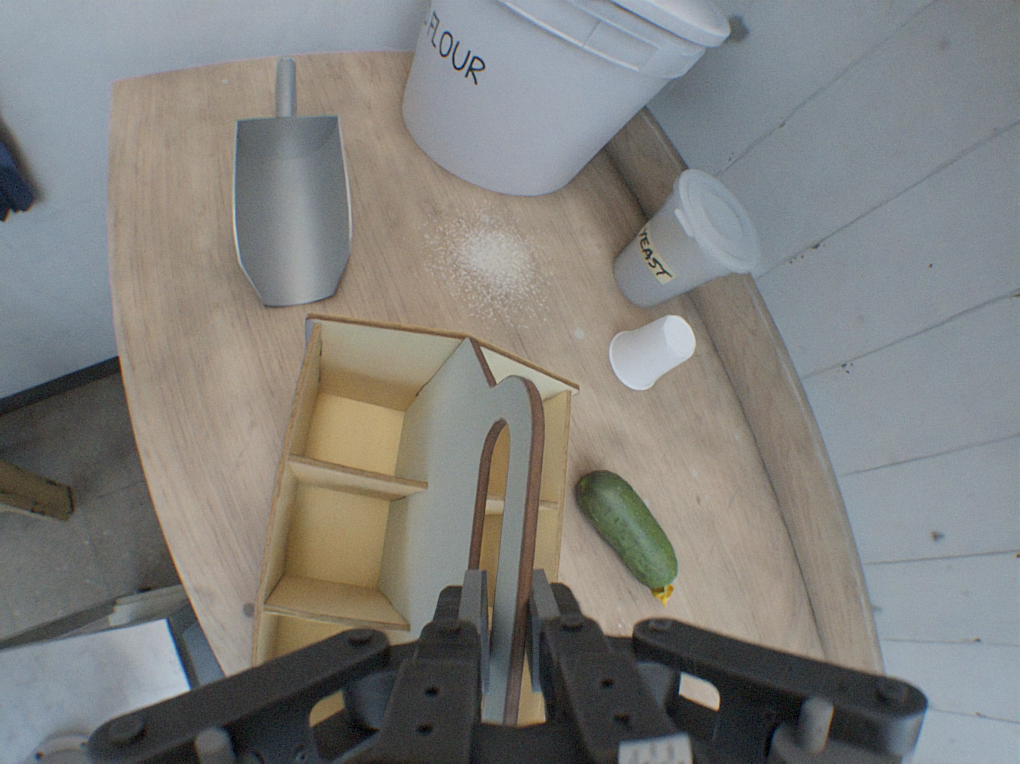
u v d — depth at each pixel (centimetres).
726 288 52.0
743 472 52.1
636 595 40.4
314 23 41.7
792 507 51.8
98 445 84.1
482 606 10.0
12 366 61.5
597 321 48.4
